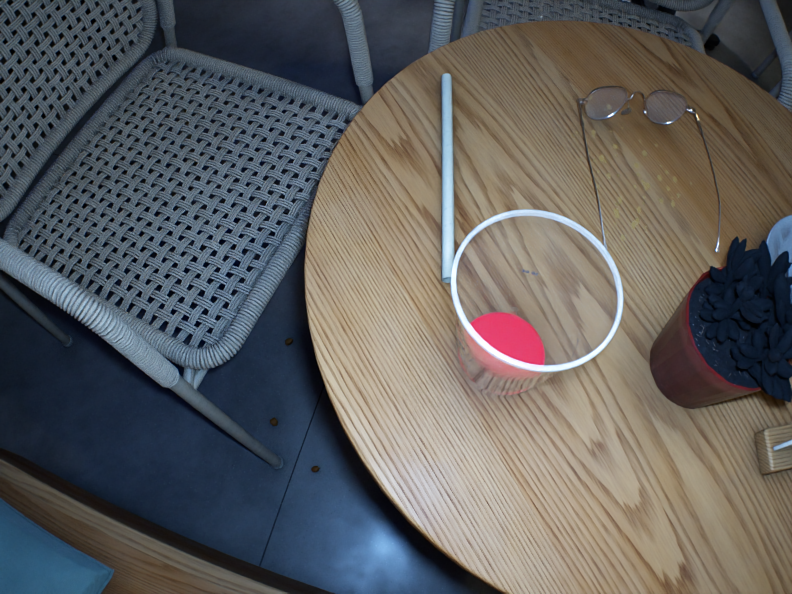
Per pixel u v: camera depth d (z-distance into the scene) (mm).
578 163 503
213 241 813
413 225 471
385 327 434
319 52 1572
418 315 438
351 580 1022
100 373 1170
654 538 372
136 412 1139
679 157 513
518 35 573
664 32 1040
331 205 476
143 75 946
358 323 434
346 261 455
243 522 1059
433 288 448
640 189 494
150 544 644
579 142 514
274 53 1569
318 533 1057
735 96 556
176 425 1132
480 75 544
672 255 467
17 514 589
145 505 1061
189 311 762
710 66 574
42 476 844
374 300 442
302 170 862
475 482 389
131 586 620
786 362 302
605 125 524
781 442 383
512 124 519
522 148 507
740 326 347
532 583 360
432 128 513
